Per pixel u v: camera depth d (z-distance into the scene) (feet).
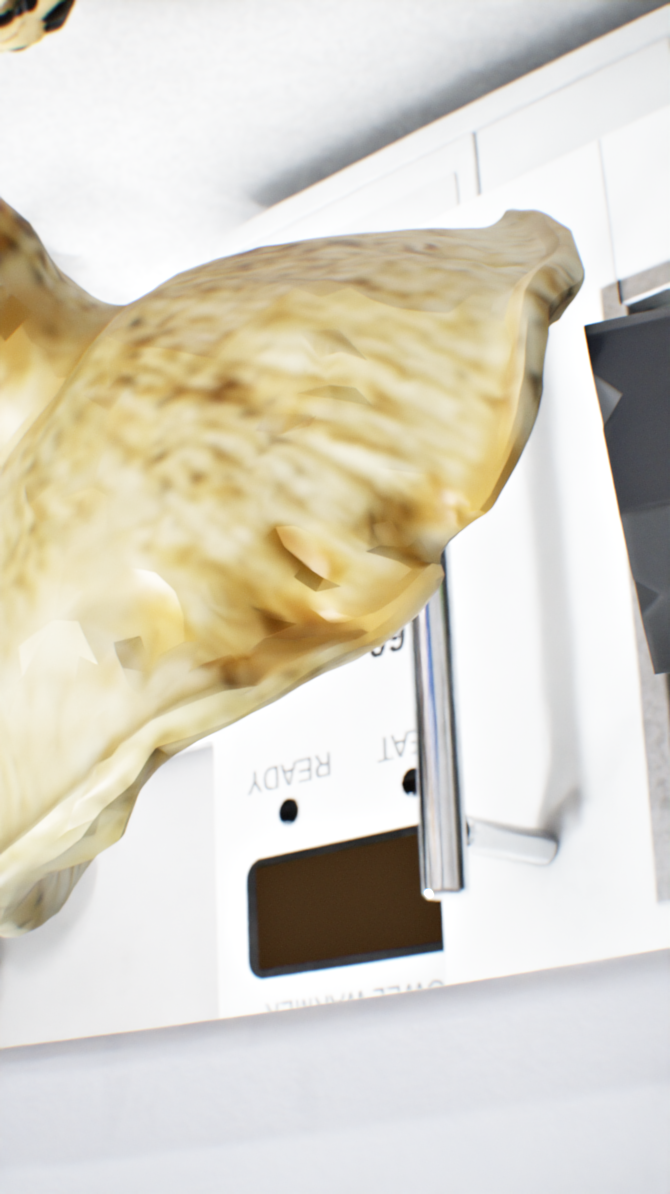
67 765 0.333
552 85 1.557
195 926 3.270
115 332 0.372
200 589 0.335
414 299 0.356
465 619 1.384
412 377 0.347
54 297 0.391
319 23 1.567
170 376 0.356
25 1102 0.266
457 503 0.342
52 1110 0.264
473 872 1.325
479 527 1.394
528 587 1.347
